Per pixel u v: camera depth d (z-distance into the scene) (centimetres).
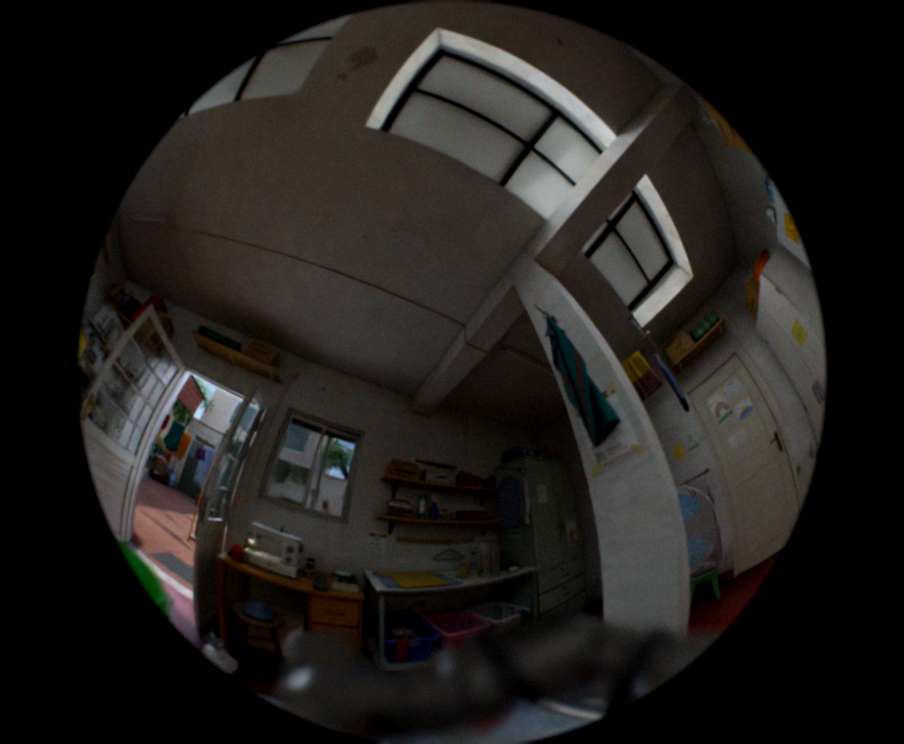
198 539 40.2
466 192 95.4
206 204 57.1
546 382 227.7
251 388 119.0
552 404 263.2
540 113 63.9
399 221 108.5
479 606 123.0
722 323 92.0
